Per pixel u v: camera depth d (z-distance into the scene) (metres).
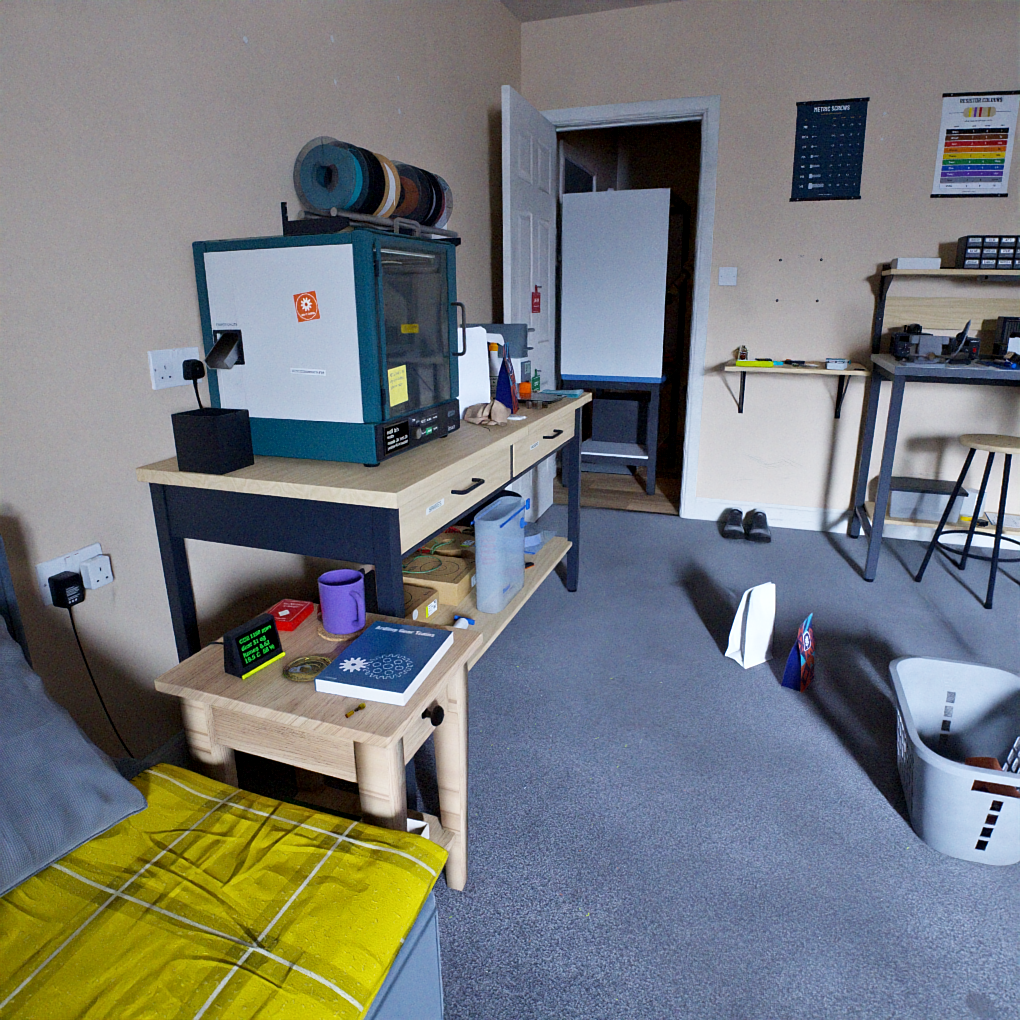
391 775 1.012
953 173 2.890
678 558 3.150
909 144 2.921
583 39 3.258
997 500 3.185
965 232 2.939
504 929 1.281
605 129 5.091
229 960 0.738
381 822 1.033
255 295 1.412
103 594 1.452
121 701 1.519
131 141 1.398
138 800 0.936
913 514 3.113
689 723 1.918
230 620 1.835
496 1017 1.114
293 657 1.164
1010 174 2.819
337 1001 0.724
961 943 1.217
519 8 3.159
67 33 1.235
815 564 3.058
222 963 0.733
